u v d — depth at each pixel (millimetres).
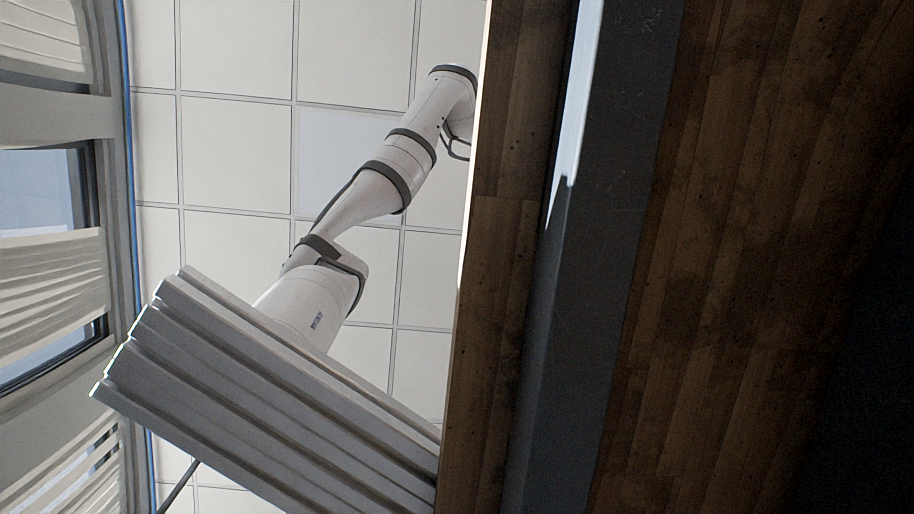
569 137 254
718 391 339
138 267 2711
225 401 387
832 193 306
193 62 2497
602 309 258
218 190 2663
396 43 2496
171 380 374
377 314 2859
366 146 2614
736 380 337
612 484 356
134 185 2605
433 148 802
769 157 300
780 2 278
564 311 258
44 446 2269
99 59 2391
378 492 410
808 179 303
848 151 300
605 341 263
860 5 280
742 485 360
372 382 2966
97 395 376
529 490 285
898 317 274
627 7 222
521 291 318
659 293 320
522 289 318
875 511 286
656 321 325
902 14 282
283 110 2565
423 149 789
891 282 279
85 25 2328
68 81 2310
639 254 313
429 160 801
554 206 272
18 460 2172
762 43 283
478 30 2488
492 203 303
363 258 2772
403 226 2734
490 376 333
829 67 287
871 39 284
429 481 403
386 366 2942
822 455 313
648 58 227
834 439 305
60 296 2298
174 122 2569
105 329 2724
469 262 313
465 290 317
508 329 325
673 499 361
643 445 349
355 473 397
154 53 2482
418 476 400
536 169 299
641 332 327
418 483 401
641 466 353
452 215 2720
